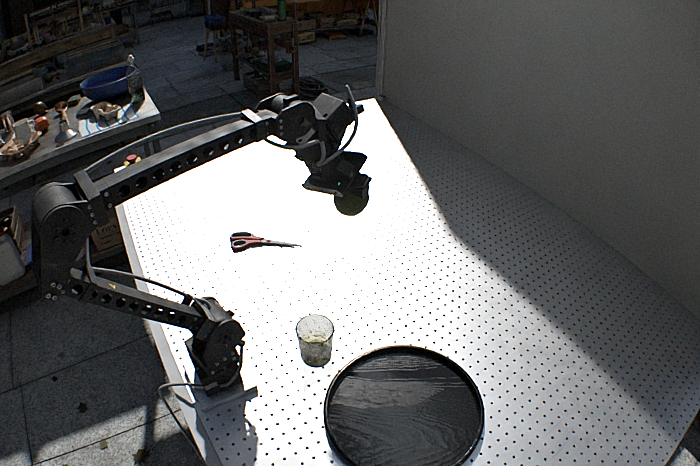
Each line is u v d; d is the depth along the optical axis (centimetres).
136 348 186.5
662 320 100.7
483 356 95.3
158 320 67.6
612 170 116.7
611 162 116.0
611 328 99.9
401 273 116.2
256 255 120.9
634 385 85.6
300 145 69.6
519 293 110.5
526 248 124.7
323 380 90.8
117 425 154.8
